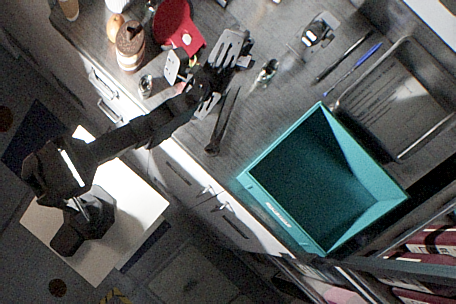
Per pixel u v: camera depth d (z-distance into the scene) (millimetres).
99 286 1813
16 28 1062
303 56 579
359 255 639
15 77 1555
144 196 751
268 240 802
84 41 676
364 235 756
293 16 567
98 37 666
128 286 1760
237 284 1584
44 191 376
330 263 669
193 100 408
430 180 669
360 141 599
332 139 586
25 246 1865
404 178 599
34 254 1866
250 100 627
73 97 1306
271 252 873
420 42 509
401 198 562
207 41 615
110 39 645
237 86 625
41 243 1827
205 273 1610
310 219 662
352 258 601
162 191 1537
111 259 830
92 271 858
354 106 581
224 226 1060
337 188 631
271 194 668
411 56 528
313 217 660
